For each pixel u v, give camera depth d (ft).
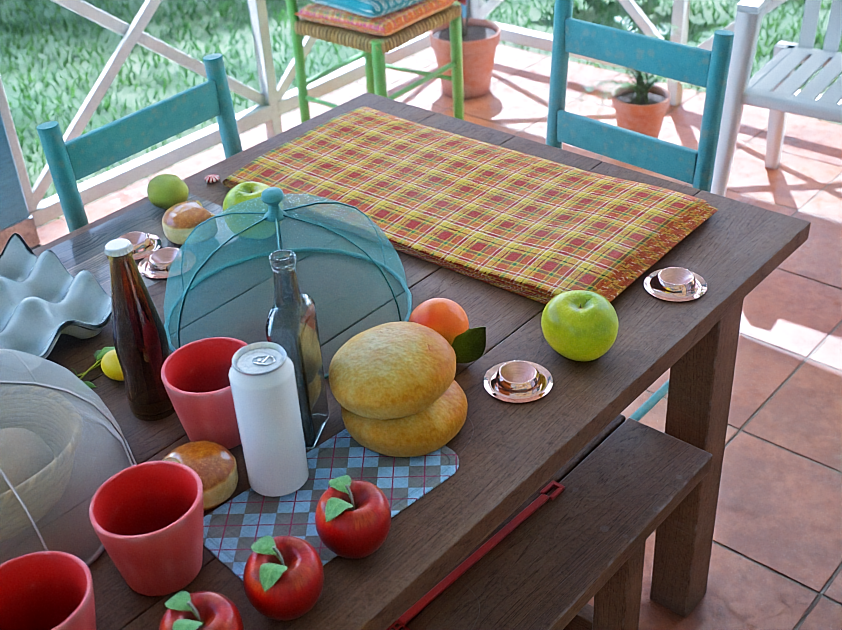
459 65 11.708
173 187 5.623
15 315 4.705
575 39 6.793
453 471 3.923
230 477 3.829
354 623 3.381
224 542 3.692
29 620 3.338
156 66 14.718
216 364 4.210
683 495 5.261
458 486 3.868
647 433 5.552
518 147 6.154
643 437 5.528
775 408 7.958
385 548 3.638
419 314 4.407
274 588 3.258
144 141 5.987
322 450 4.060
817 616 6.369
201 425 3.993
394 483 3.888
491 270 4.967
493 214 5.383
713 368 5.414
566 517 5.088
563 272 4.856
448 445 4.055
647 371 4.381
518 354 4.507
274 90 12.020
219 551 3.658
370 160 5.972
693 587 6.323
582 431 4.105
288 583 3.263
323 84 12.558
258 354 3.674
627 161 6.841
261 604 3.293
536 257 4.986
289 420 3.690
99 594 3.540
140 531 3.658
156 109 5.983
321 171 5.892
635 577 5.324
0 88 9.570
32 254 5.220
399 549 3.630
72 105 13.616
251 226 4.538
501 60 14.052
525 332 4.636
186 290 4.462
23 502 3.443
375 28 10.578
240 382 3.588
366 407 3.854
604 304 4.334
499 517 3.823
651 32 12.398
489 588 4.755
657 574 6.396
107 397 4.421
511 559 4.889
